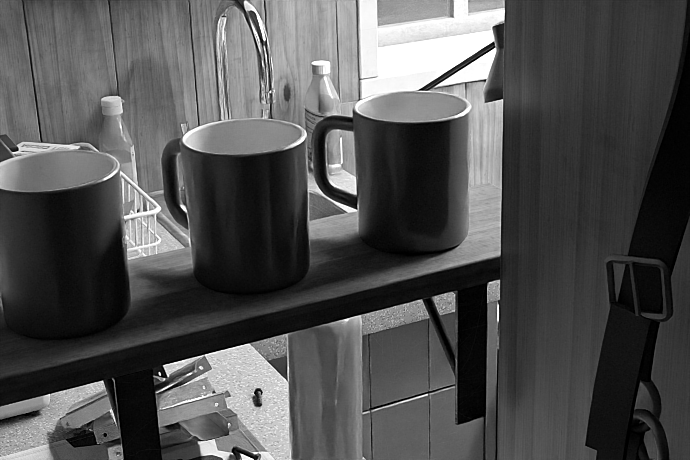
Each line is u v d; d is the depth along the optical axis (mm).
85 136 2058
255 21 1868
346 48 2235
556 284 770
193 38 2092
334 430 1200
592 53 691
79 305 720
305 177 778
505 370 847
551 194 755
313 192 2111
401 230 823
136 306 770
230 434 1368
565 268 757
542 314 791
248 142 818
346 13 2213
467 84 2384
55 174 766
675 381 683
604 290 726
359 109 839
